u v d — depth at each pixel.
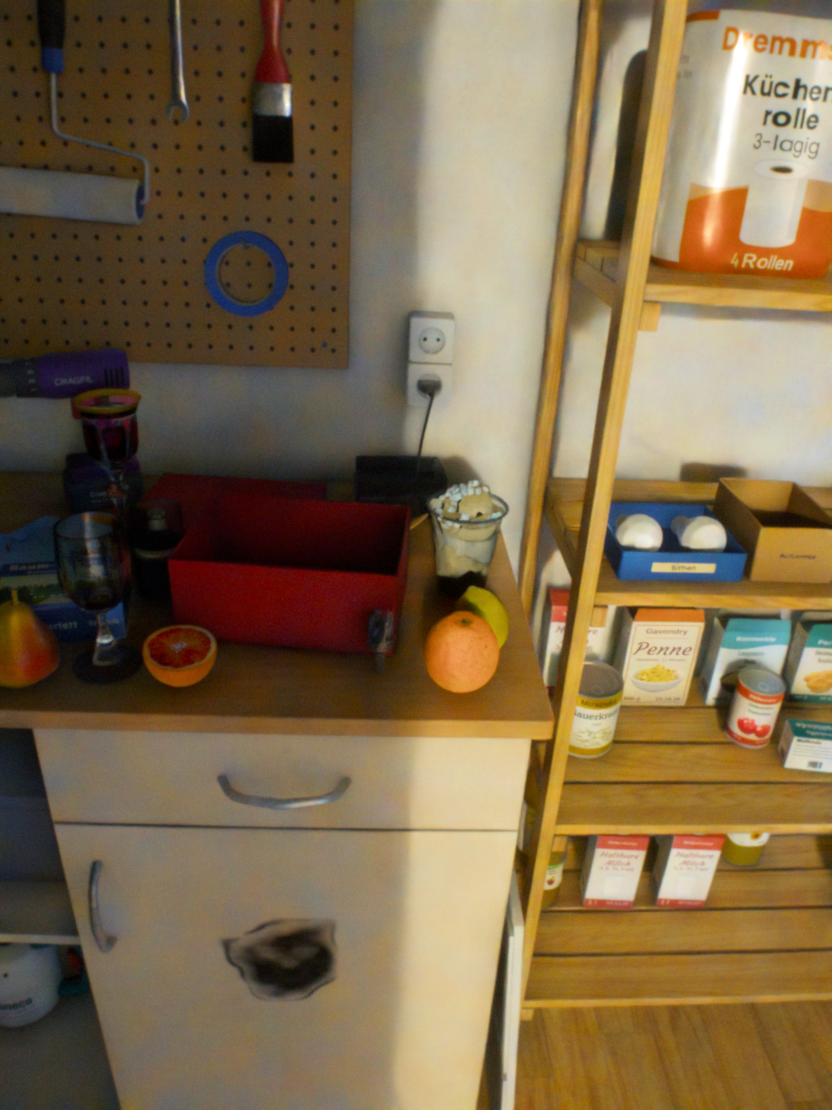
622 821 1.194
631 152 1.136
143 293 1.184
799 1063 1.400
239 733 0.810
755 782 1.284
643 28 1.066
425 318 1.188
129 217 1.081
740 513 1.082
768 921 1.525
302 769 0.853
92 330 1.205
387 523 1.027
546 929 1.494
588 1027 1.452
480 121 1.113
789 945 1.478
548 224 1.177
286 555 1.057
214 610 0.892
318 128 1.094
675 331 1.253
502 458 1.338
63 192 1.059
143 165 1.106
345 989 1.018
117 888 0.925
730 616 1.422
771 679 1.339
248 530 1.045
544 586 1.449
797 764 1.302
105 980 0.999
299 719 0.804
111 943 0.948
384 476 1.248
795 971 1.430
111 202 1.066
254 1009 1.032
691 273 0.931
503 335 1.248
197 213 1.137
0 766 1.026
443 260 1.196
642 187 0.795
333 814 0.883
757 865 1.646
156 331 1.209
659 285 0.844
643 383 1.289
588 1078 1.369
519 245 1.189
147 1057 1.074
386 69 1.081
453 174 1.143
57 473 1.304
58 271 1.165
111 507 1.193
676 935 1.492
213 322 1.206
